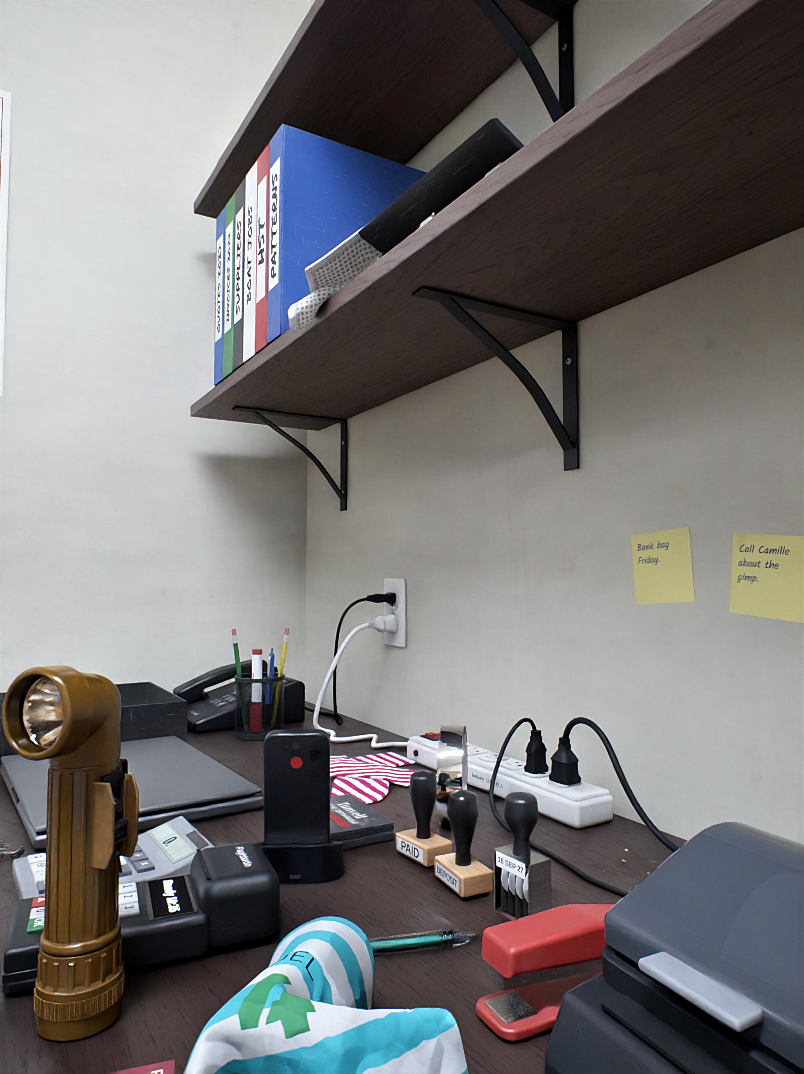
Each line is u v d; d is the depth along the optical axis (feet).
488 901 1.912
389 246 2.755
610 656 2.716
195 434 4.827
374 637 4.294
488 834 2.411
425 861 2.115
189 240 4.866
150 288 4.720
